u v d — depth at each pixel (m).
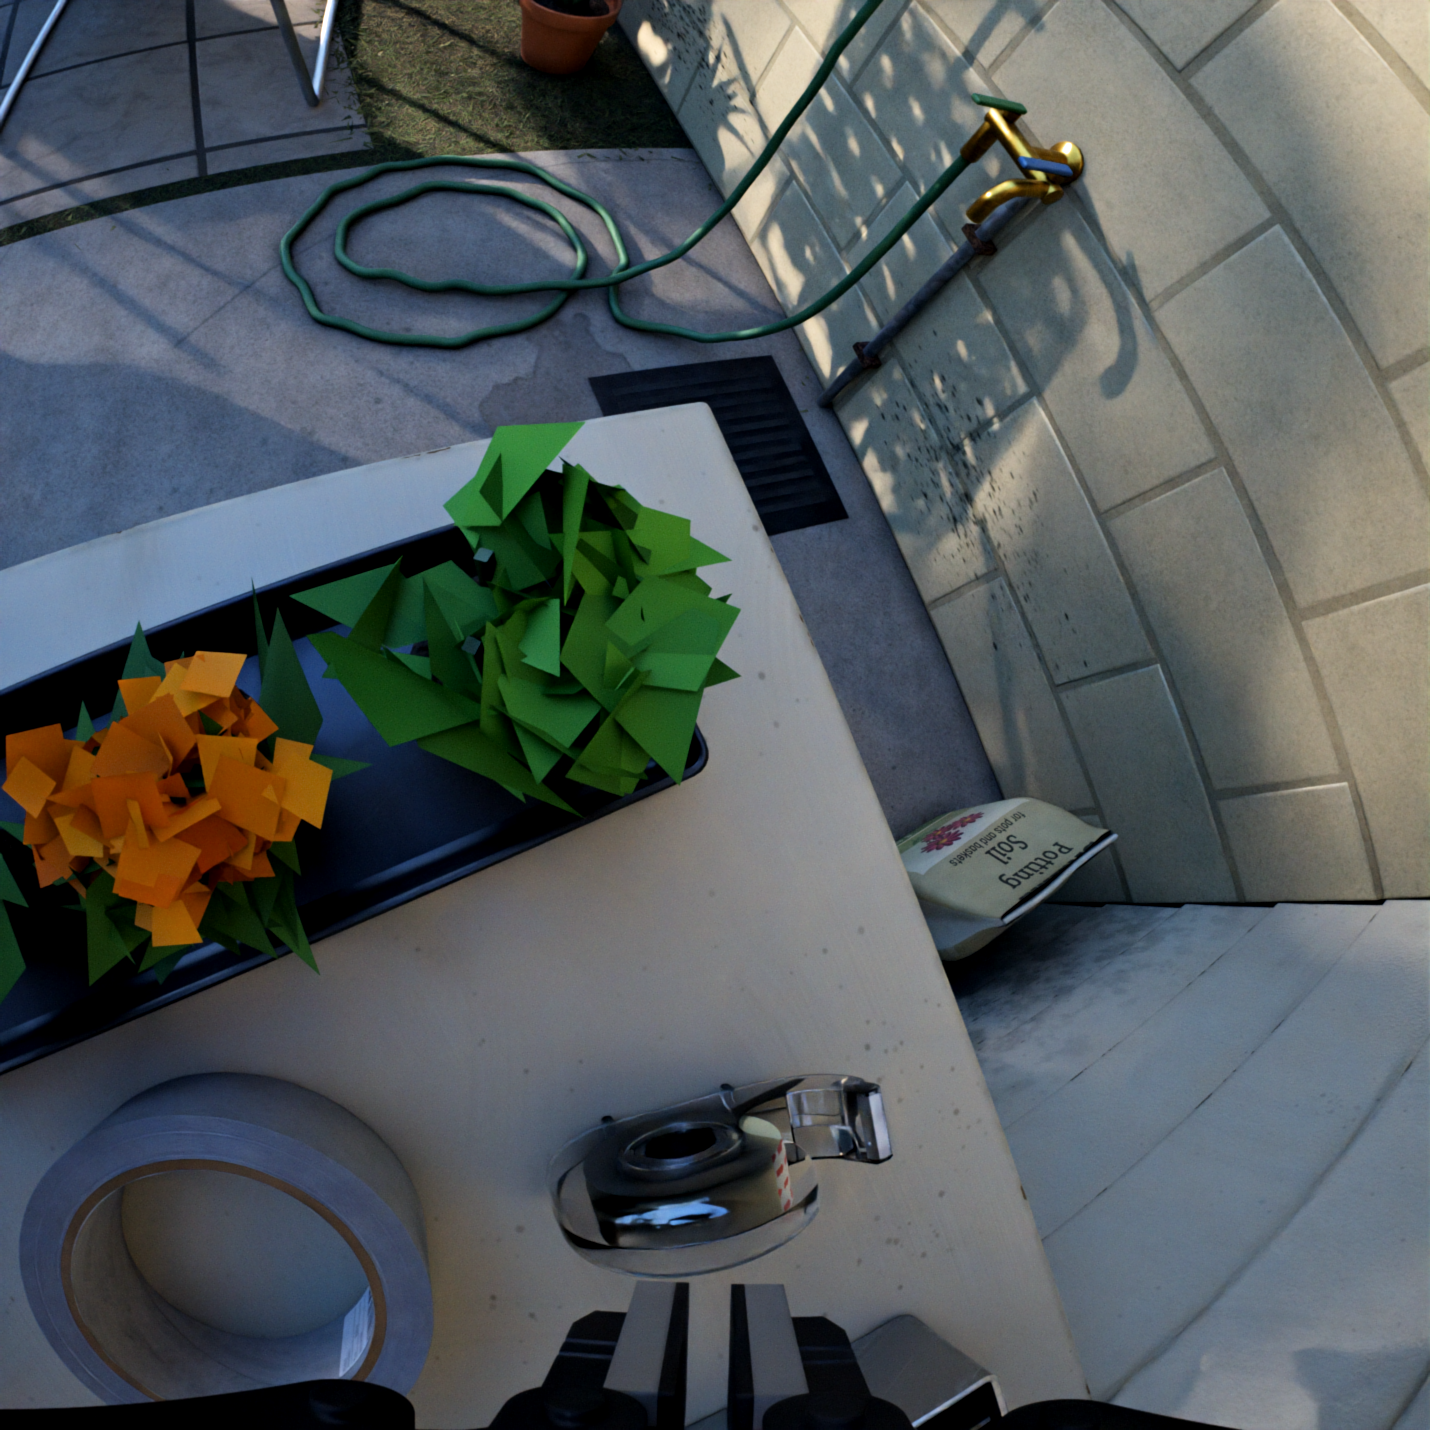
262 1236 0.189
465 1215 0.212
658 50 1.324
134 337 0.938
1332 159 0.515
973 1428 0.206
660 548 0.177
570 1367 0.067
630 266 1.253
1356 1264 0.324
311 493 0.239
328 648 0.151
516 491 0.159
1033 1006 0.920
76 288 0.912
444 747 0.156
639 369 1.216
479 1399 0.197
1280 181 0.572
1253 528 0.764
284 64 1.098
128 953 0.120
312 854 0.216
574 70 1.305
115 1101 0.183
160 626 0.189
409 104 1.171
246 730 0.127
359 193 1.105
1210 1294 0.369
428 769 0.233
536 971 0.236
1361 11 0.403
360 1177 0.169
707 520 0.287
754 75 1.136
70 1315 0.130
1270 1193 0.429
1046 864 0.944
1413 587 0.622
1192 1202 0.460
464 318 1.128
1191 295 0.716
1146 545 0.898
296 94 1.097
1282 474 0.710
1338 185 0.524
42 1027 0.175
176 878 0.110
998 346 0.979
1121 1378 0.336
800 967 0.266
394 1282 0.163
